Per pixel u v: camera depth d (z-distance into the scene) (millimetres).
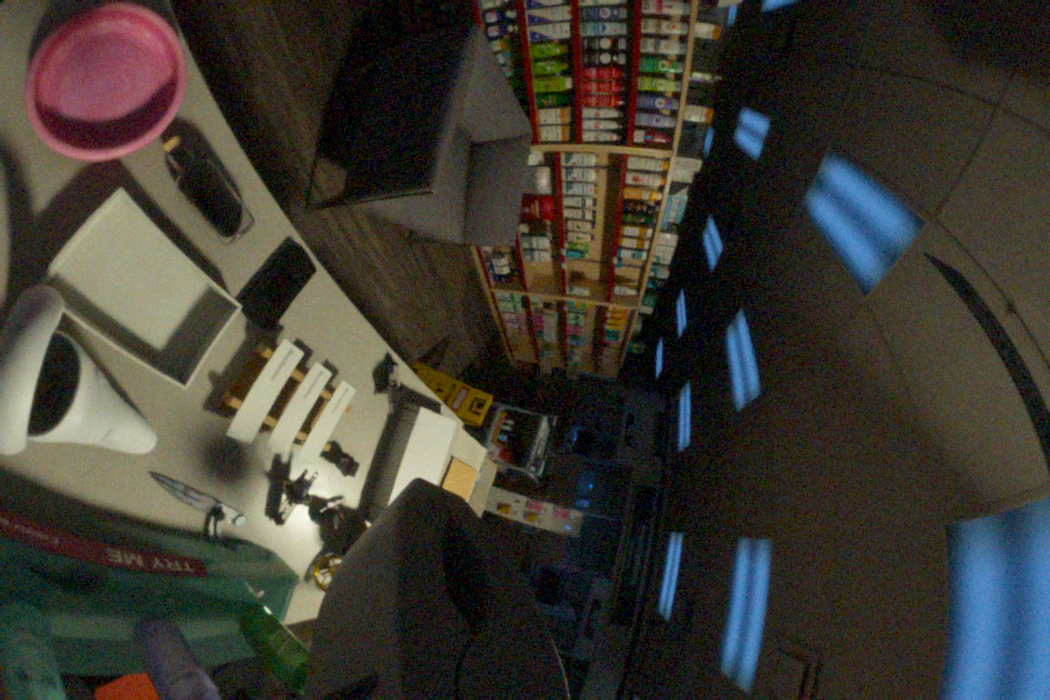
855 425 969
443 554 98
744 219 2677
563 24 768
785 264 1855
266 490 214
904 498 553
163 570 68
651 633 2512
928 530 382
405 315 1573
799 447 1405
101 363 61
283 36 405
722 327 3161
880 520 637
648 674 2027
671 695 1435
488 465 1800
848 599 604
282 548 223
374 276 1271
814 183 1376
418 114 613
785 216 1828
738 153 2736
